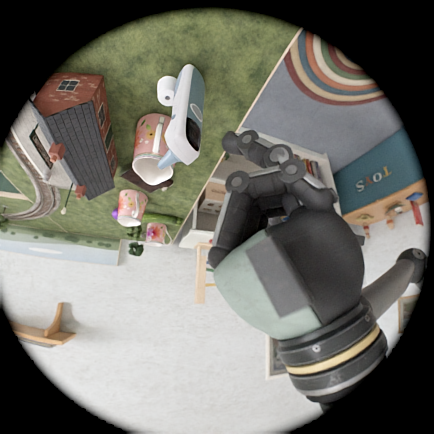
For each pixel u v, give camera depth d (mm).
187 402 981
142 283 1120
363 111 1104
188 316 1140
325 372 78
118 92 277
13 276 905
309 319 87
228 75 251
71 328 932
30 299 905
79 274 1029
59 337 798
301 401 1162
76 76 235
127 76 252
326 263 90
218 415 999
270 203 139
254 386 1116
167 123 317
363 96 993
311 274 88
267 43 205
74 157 281
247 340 1199
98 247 1079
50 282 967
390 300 369
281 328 96
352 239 97
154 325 1069
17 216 807
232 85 266
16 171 471
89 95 230
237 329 1203
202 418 970
